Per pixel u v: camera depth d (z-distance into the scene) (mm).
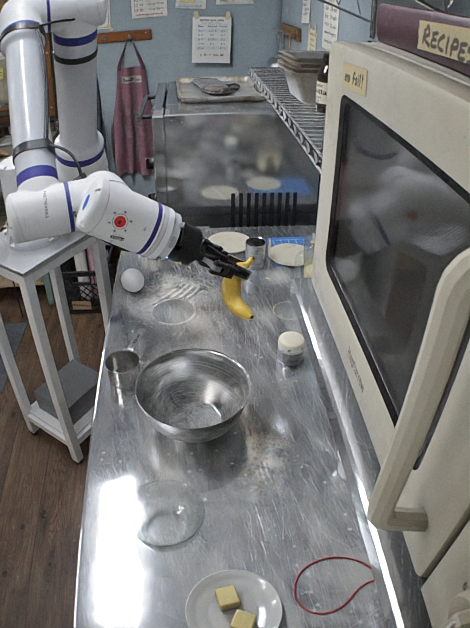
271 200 1811
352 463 404
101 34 2502
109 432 1013
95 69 1231
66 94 1245
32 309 1531
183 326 1303
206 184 1752
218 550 802
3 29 960
